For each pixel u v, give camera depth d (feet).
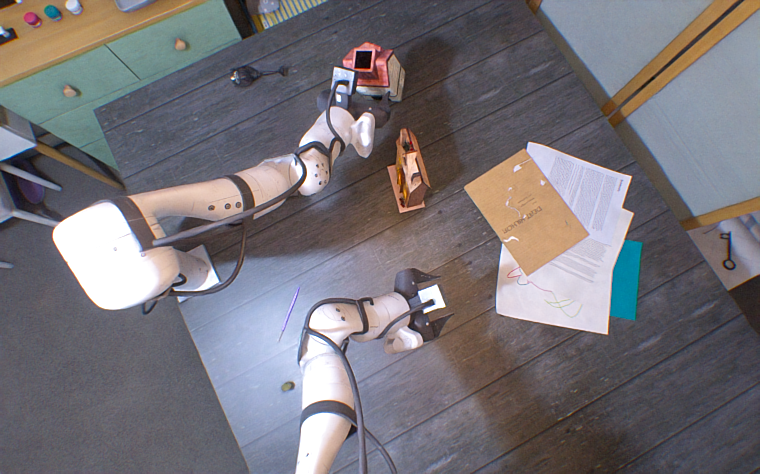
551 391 3.332
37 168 6.711
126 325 6.216
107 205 1.302
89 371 6.092
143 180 3.706
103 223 1.266
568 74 3.874
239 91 3.867
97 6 3.957
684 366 3.361
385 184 3.680
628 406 3.306
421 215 3.623
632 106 4.178
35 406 6.003
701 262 3.524
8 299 6.305
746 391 3.321
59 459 5.863
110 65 4.221
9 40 3.881
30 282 6.353
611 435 3.265
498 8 4.016
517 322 3.439
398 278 2.671
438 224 3.606
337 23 3.998
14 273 6.382
